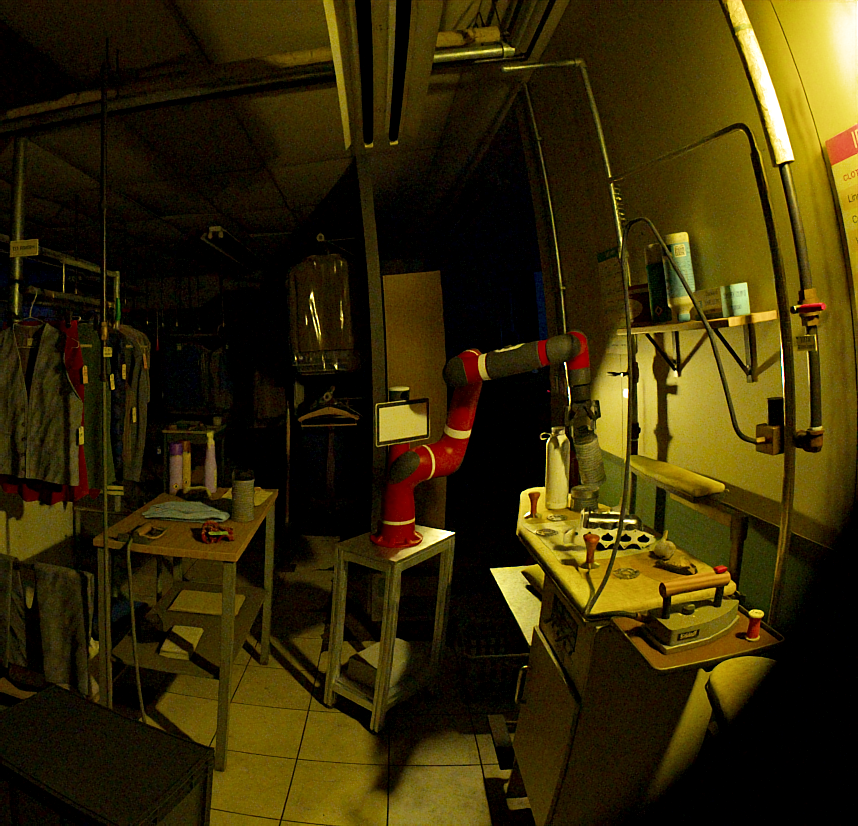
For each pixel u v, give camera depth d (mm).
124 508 5039
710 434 957
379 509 3097
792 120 646
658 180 1263
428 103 2757
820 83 548
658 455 1226
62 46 2267
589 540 948
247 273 9063
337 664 1726
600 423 1708
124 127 3209
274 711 1712
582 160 1854
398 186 4294
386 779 1192
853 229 494
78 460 1887
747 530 673
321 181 4152
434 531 1822
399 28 1306
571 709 723
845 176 508
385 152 3547
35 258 5912
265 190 4417
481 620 1799
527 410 4002
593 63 1612
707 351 1010
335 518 4295
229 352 6561
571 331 1427
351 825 1018
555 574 984
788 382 615
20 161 3083
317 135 3234
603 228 1707
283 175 4052
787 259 695
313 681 1899
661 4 1080
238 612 1979
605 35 1471
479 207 4562
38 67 2648
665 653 547
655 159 1018
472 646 1770
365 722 1537
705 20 894
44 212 5077
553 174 2216
